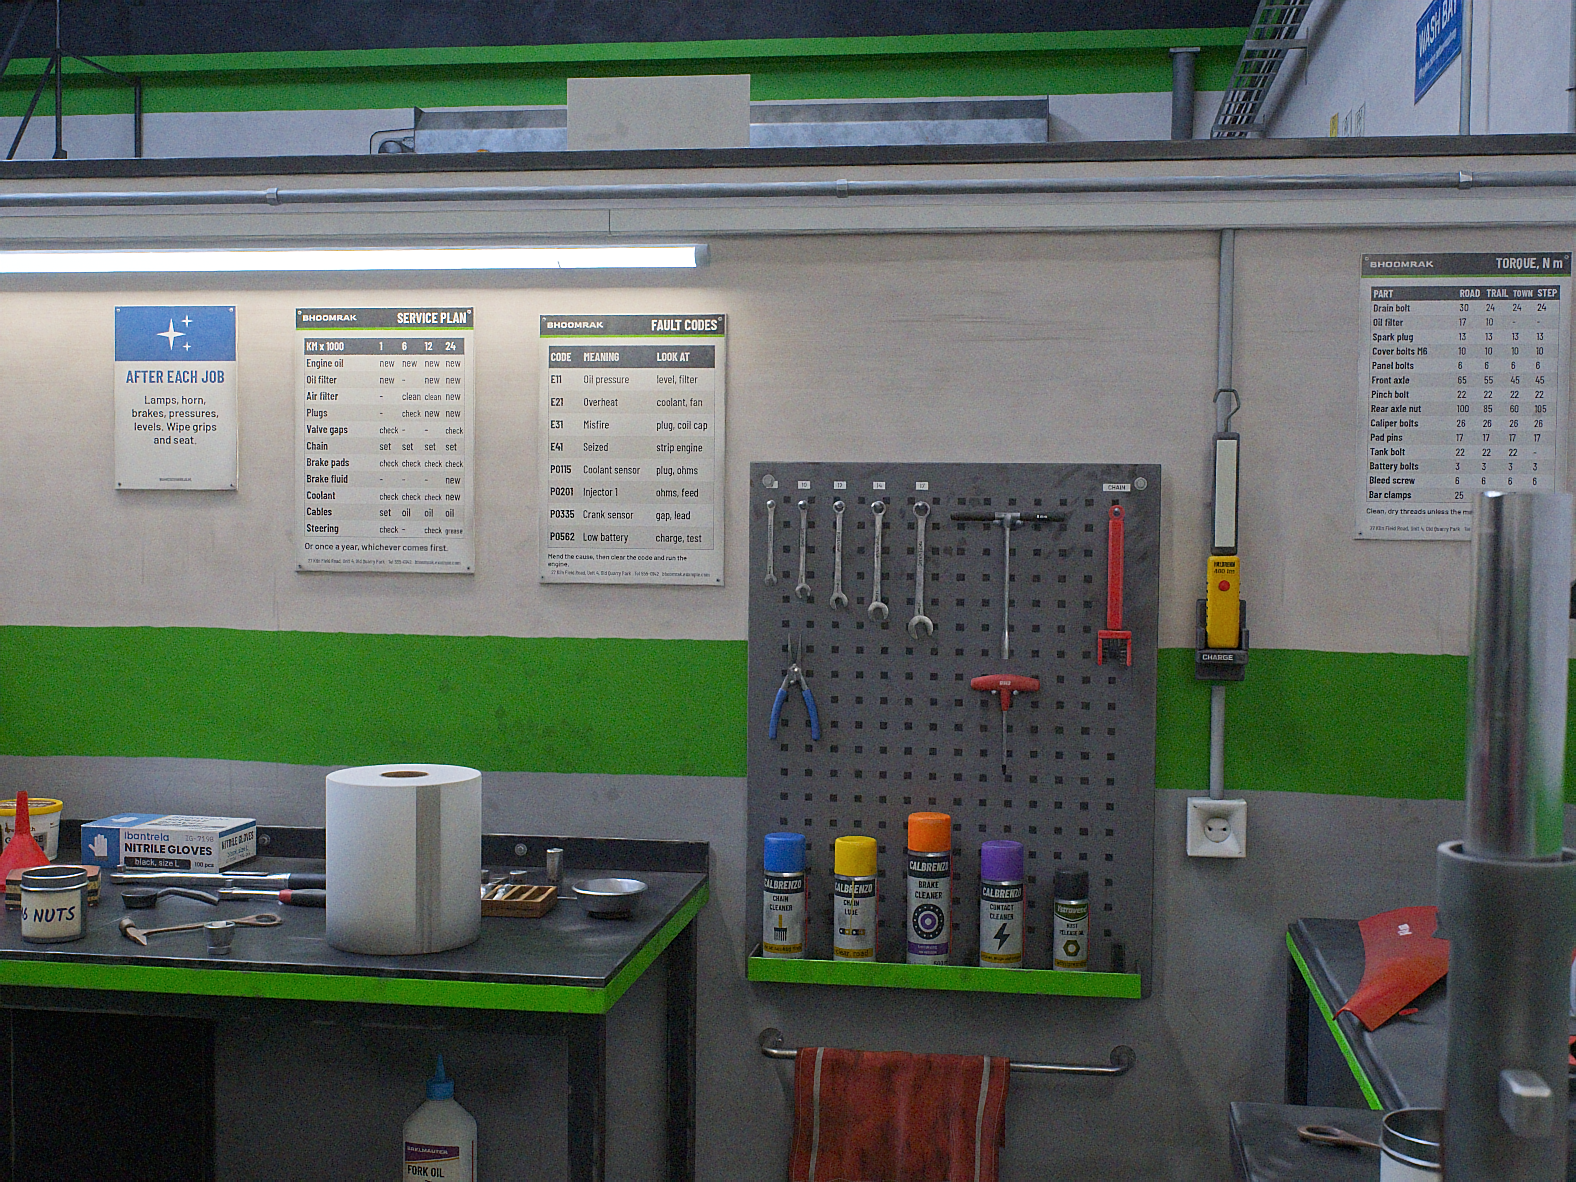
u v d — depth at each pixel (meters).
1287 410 2.791
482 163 2.946
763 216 2.861
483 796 2.993
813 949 2.905
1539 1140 0.816
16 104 9.771
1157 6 8.796
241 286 3.015
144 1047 2.821
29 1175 2.510
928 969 2.786
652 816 2.955
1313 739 2.806
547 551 2.957
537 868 2.958
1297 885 2.818
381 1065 3.036
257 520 3.027
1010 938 2.788
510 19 9.237
